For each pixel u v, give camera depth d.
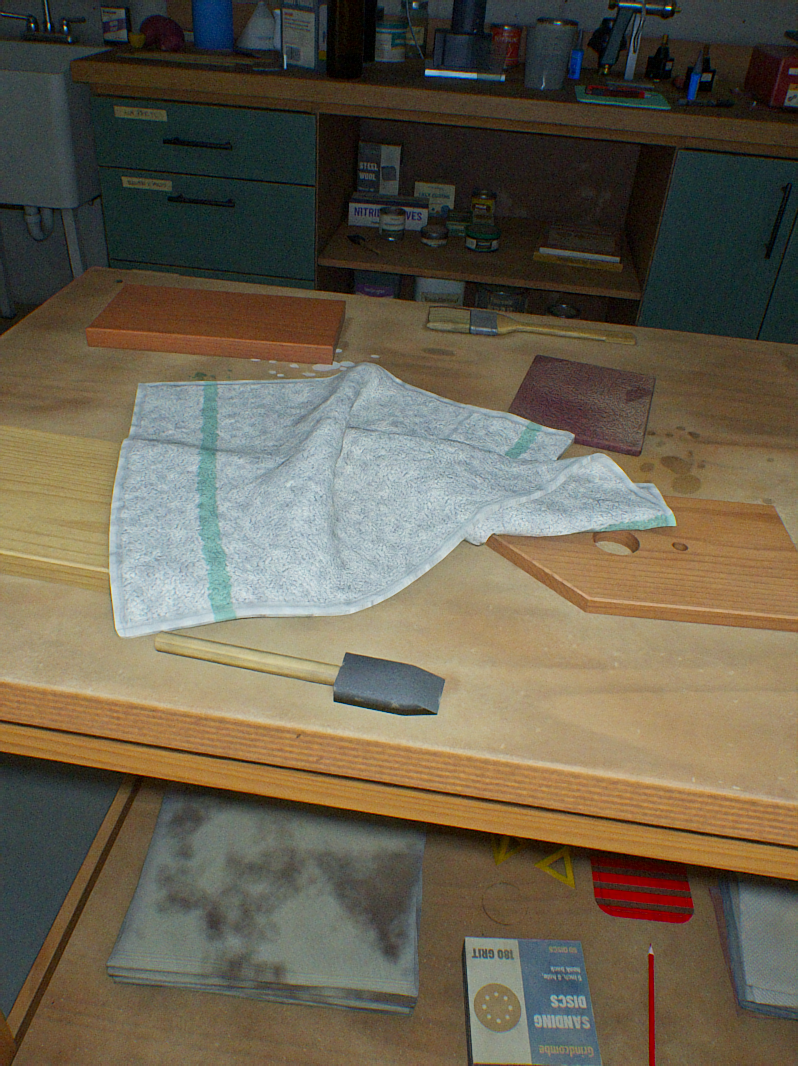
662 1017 0.954
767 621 0.524
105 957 0.973
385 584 0.533
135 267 2.264
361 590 0.530
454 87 1.953
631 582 0.540
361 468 0.626
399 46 2.234
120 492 0.569
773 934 0.999
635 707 0.470
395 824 1.079
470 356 0.836
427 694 0.455
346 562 0.548
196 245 2.206
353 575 0.541
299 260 2.189
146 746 0.522
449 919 1.036
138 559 0.512
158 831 1.059
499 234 2.314
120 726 0.466
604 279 2.206
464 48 2.067
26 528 0.538
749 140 1.857
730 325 2.120
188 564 0.510
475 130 2.509
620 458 0.691
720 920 1.047
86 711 0.463
